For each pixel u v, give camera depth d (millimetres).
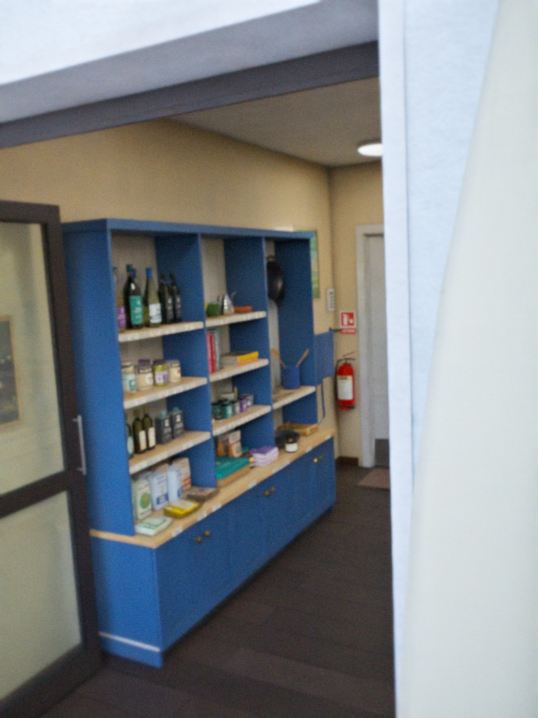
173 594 3067
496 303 501
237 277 4116
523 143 484
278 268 4676
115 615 3095
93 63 1106
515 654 515
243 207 4368
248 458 3884
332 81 1102
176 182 3705
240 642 3182
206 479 3588
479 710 534
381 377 5738
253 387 4180
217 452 4117
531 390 493
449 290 522
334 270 5746
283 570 3923
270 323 4708
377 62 1062
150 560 2939
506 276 496
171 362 3355
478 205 505
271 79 1153
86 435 3011
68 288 2929
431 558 546
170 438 3352
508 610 515
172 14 1010
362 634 3198
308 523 4388
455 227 518
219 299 4100
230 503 3490
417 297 896
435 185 863
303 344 4737
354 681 2839
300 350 4755
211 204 4026
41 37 1138
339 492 5236
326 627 3277
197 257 3403
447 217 862
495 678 525
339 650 3074
